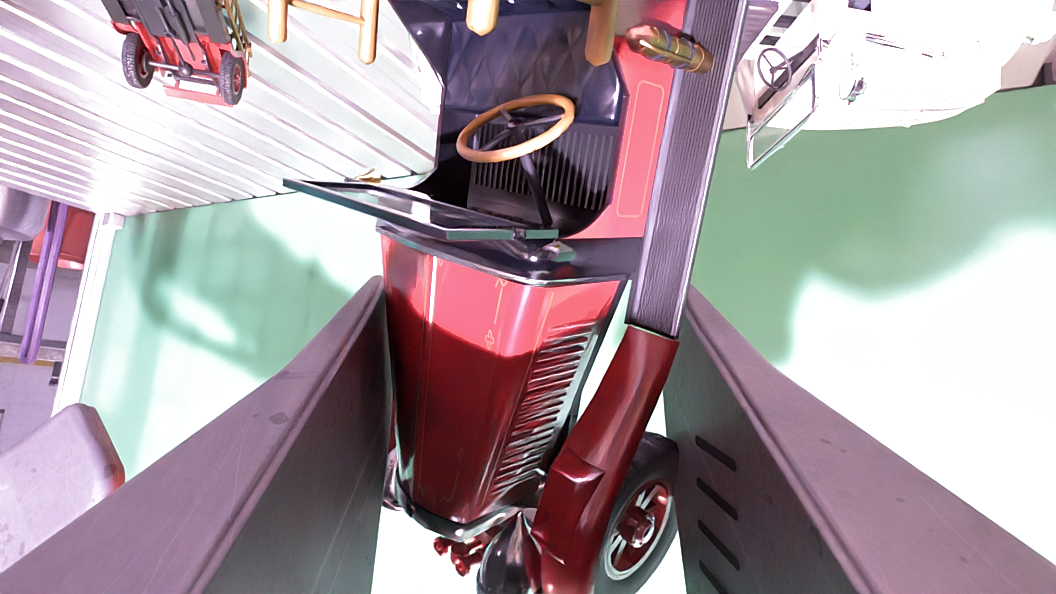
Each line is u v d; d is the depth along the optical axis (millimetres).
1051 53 323
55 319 4489
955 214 339
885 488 54
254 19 336
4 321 2116
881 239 355
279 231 625
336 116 445
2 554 73
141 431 673
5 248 4209
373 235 558
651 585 379
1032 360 311
